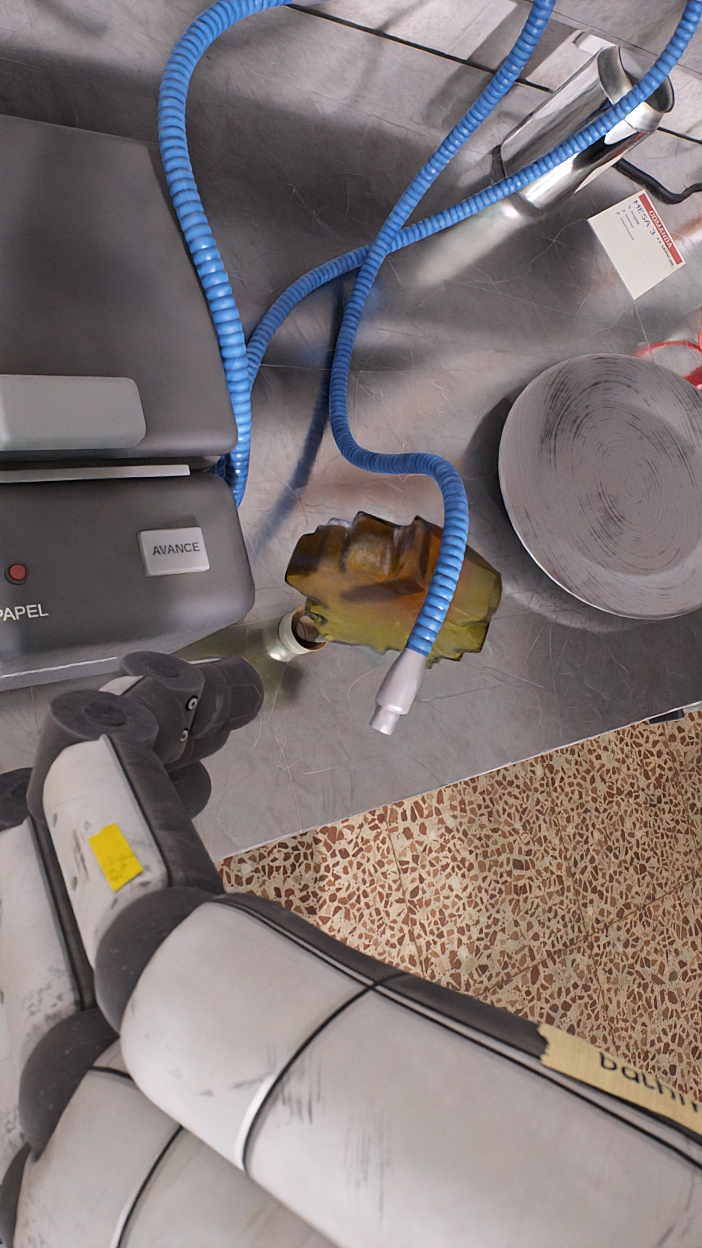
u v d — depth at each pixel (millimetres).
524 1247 89
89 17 488
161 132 331
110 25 495
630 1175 92
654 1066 1757
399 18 628
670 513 682
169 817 136
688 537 688
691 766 2032
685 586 655
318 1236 102
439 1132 95
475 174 651
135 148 337
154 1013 107
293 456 499
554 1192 91
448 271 609
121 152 333
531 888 1679
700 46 509
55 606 290
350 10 610
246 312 503
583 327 683
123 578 306
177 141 329
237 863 1359
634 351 715
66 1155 117
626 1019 1742
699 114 834
